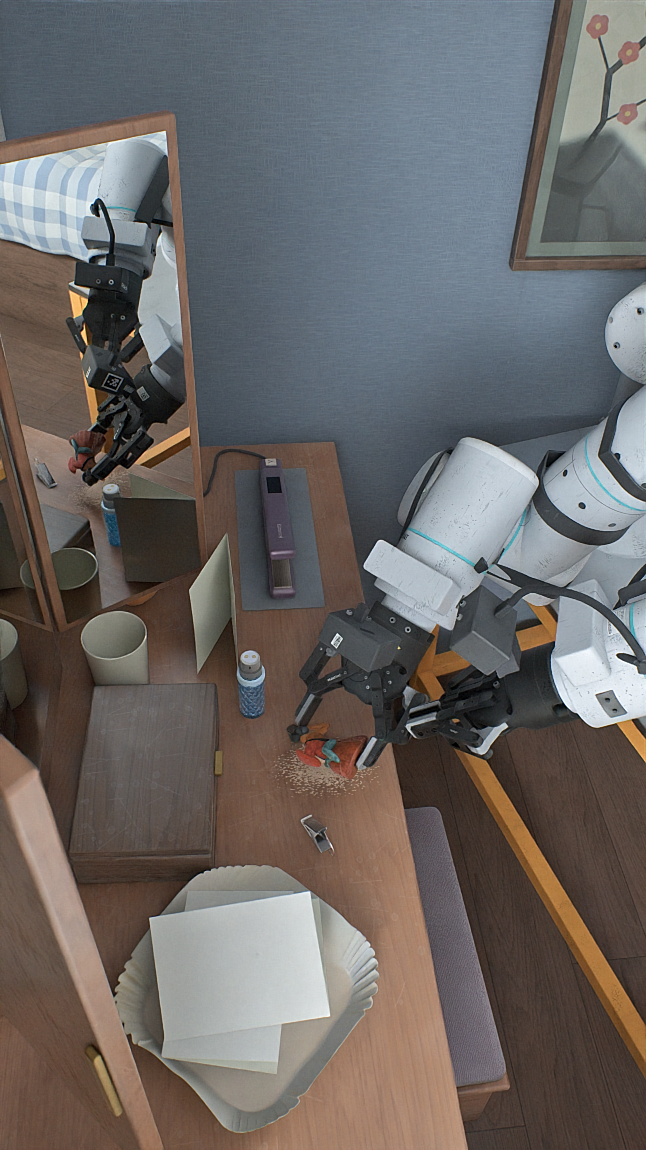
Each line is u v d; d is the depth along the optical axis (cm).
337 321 146.9
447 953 120.9
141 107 121.8
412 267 141.8
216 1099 79.3
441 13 117.6
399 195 133.7
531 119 128.0
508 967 163.8
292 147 127.5
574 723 202.9
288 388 154.7
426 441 165.3
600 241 140.6
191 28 115.9
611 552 136.2
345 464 167.1
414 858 130.6
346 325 147.6
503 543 99.0
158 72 119.1
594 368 158.1
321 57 119.8
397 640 92.8
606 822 185.4
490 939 167.4
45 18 113.4
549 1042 154.8
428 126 127.3
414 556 96.9
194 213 132.5
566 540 100.1
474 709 88.7
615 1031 156.3
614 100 126.2
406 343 151.0
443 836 133.5
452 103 125.5
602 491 93.5
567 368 157.5
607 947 166.9
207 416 156.9
